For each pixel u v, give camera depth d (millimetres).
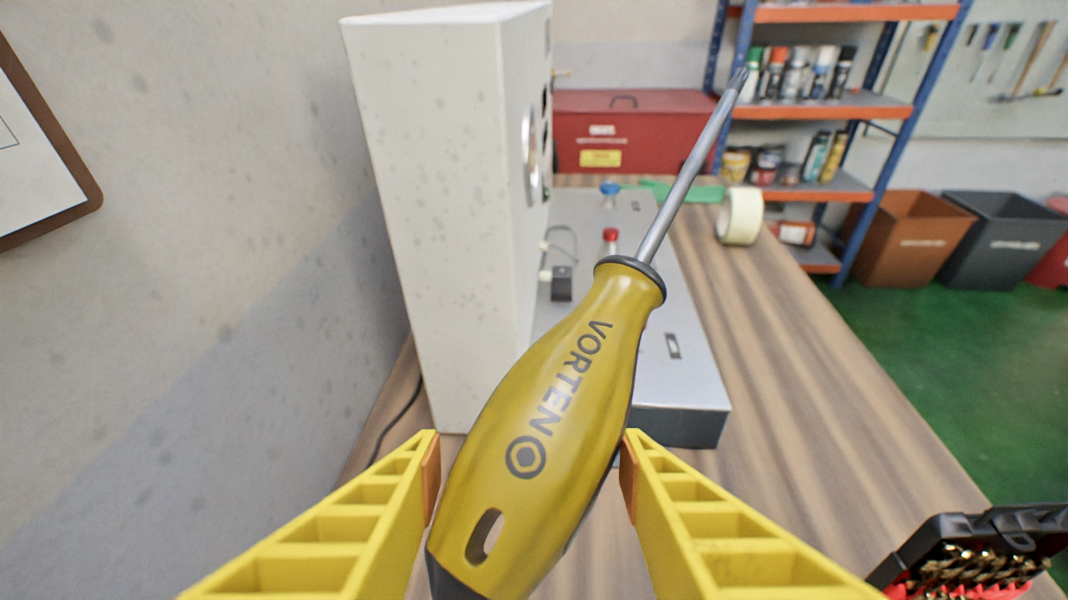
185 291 265
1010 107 2008
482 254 343
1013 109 2011
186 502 271
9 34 179
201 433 280
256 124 320
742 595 65
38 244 191
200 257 275
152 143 242
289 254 362
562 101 1837
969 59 1912
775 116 1770
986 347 1830
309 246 390
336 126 428
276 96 341
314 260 398
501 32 258
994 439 1459
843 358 578
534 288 556
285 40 349
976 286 2157
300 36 368
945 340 1870
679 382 453
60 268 200
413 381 555
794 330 627
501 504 96
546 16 620
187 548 272
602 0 1916
